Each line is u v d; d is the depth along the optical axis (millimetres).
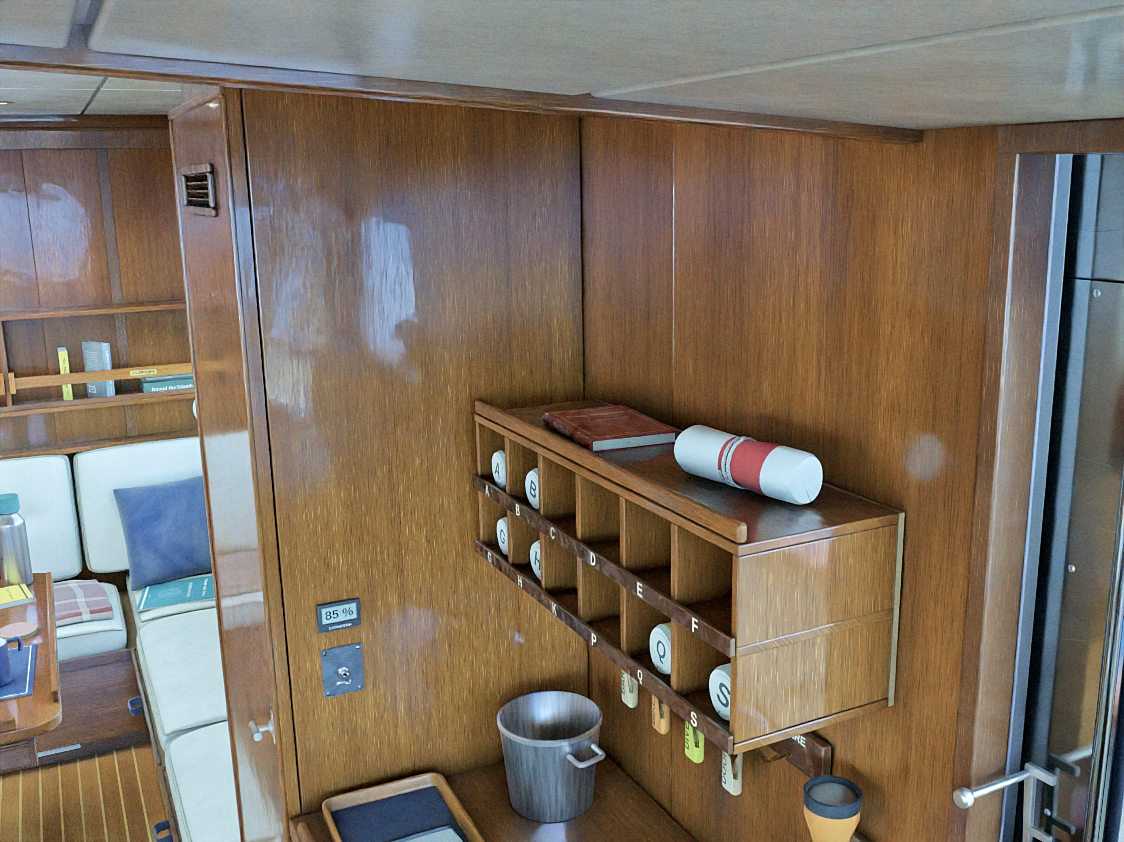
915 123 896
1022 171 872
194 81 689
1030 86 633
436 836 1476
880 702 1071
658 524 1162
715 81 679
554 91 776
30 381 3475
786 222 1152
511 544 1445
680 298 1361
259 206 1367
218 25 535
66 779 3293
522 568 1457
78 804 3157
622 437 1289
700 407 1349
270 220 1376
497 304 1542
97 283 3684
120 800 3176
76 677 3326
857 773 1151
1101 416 911
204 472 1949
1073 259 918
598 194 1524
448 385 1532
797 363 1163
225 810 2323
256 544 1507
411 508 1543
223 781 2433
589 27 500
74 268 3642
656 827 1512
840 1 416
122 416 3805
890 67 584
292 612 1492
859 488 1096
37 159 3527
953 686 1008
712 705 1069
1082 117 787
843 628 1028
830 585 1010
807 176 1112
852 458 1100
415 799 1573
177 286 3805
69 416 3725
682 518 1031
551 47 566
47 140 3525
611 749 1699
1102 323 900
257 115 1344
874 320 1047
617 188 1473
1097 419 915
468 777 1649
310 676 1522
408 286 1477
